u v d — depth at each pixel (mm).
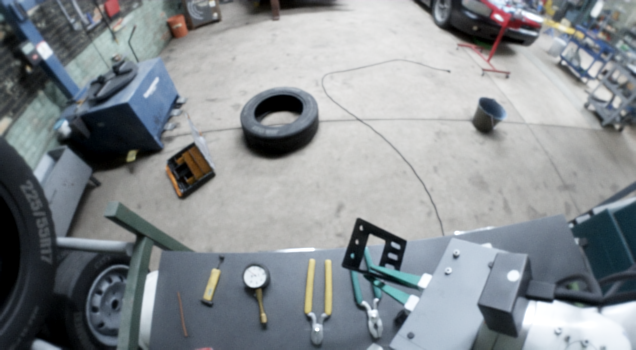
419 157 1750
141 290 452
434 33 3171
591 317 91
